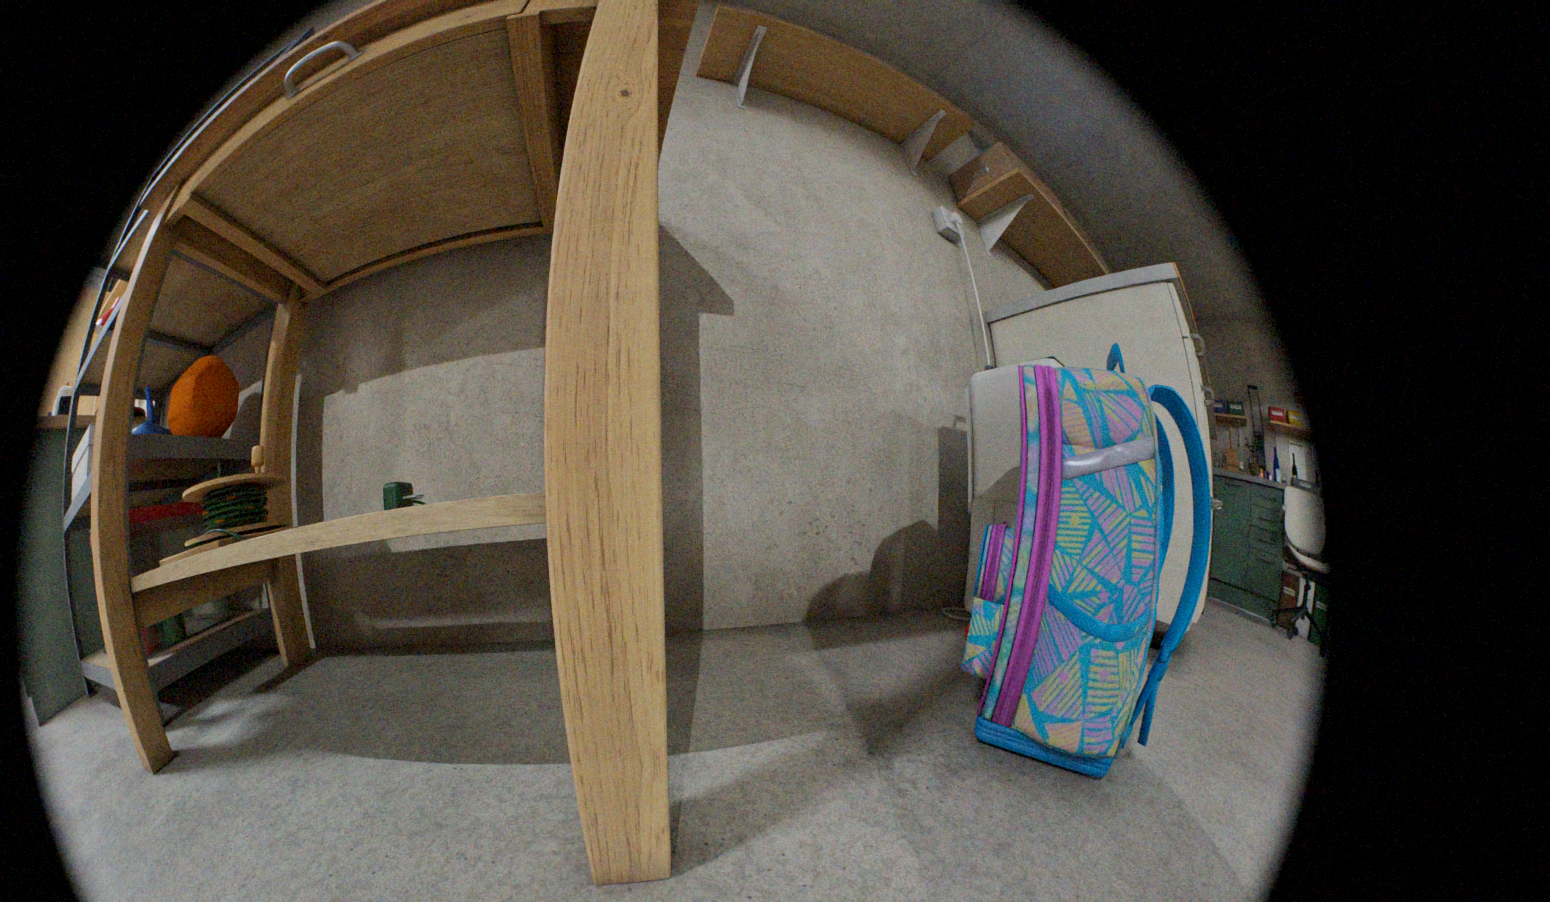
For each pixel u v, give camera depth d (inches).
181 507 11.24
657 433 6.60
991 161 15.00
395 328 20.73
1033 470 9.54
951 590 34.01
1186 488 9.47
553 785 12.74
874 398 28.35
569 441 6.37
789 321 25.86
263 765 9.81
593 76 3.95
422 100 4.92
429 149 8.26
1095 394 6.66
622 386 6.30
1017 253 26.54
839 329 26.55
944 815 9.63
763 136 20.61
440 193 11.95
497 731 15.97
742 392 26.67
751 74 16.14
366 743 13.56
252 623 19.22
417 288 20.25
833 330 26.51
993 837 8.02
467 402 23.50
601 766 7.81
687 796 12.34
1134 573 6.57
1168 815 4.01
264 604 22.60
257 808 7.51
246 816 6.86
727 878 8.90
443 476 24.35
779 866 9.13
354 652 24.31
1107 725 7.05
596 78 4.00
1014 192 16.12
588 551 6.84
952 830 8.91
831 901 7.68
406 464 23.54
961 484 31.69
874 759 13.31
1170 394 4.24
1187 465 8.87
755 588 30.10
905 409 29.02
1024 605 10.61
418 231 14.54
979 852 7.71
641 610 7.23
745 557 29.43
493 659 24.30
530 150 10.55
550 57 5.45
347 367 20.47
